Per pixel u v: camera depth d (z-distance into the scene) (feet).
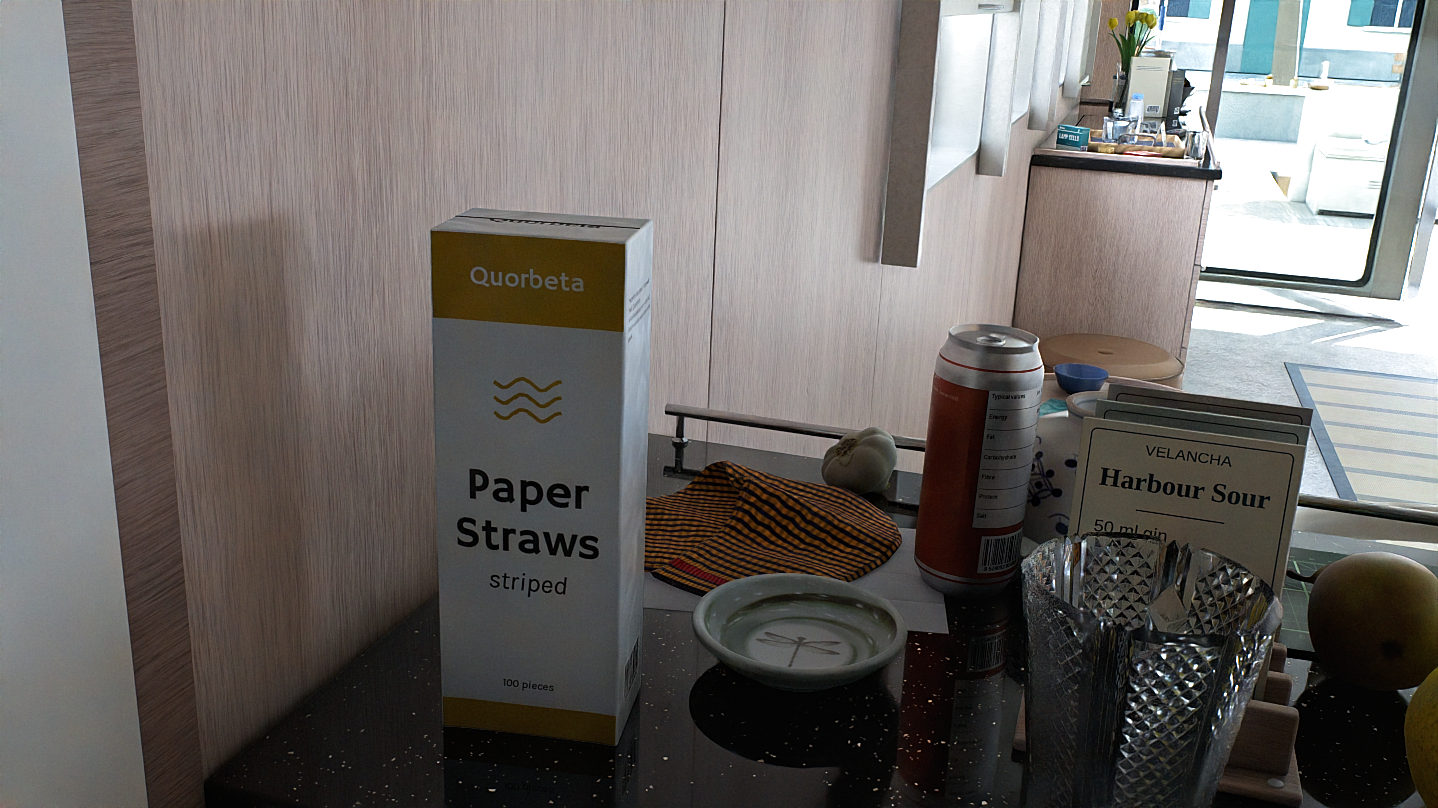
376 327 1.878
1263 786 1.662
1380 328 18.391
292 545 1.753
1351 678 1.897
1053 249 12.500
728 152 3.354
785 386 4.279
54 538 1.302
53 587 1.310
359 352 1.845
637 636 1.795
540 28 2.246
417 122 1.909
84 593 1.352
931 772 1.696
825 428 2.742
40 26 1.202
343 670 1.883
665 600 2.132
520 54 2.188
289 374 1.695
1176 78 16.769
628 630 1.719
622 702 1.727
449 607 1.691
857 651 1.933
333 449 1.815
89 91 1.279
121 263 1.350
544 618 1.676
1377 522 3.734
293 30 1.608
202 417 1.543
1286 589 2.255
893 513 2.529
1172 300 12.290
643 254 1.611
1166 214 12.092
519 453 1.611
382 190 1.845
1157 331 12.413
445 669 1.720
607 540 1.630
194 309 1.505
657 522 2.393
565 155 2.412
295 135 1.640
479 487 1.633
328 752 1.682
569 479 1.612
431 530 2.116
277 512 1.710
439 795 1.604
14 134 1.191
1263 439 1.782
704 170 3.189
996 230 10.161
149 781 1.501
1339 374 15.924
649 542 2.312
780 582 2.060
